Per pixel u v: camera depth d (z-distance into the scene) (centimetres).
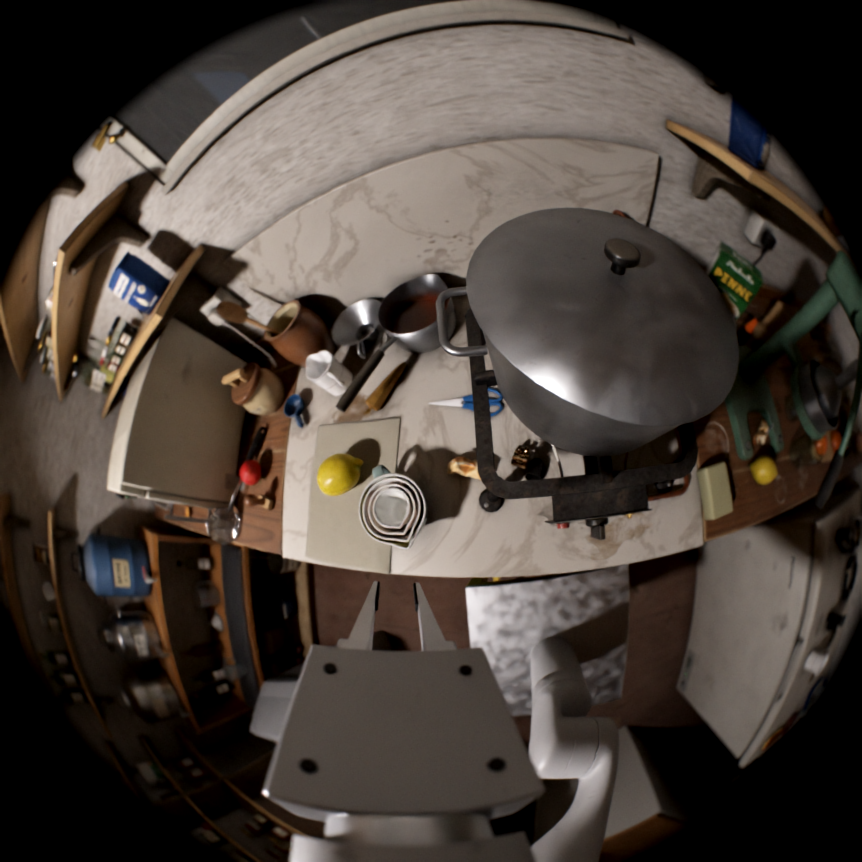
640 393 14.6
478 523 43.8
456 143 23.7
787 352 14.7
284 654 117.1
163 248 27.6
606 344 15.8
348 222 36.8
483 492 44.3
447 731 6.3
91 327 32.3
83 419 47.9
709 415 33.9
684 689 55.4
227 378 52.3
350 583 139.3
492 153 23.9
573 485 30.7
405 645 121.3
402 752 5.2
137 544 62.7
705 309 13.3
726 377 12.3
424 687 8.7
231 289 48.0
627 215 29.2
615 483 28.9
